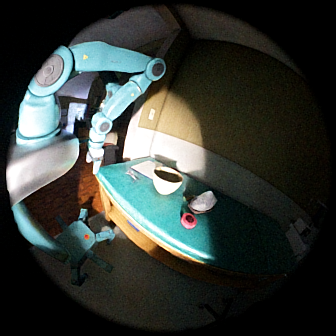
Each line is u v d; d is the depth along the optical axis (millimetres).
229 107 611
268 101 379
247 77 399
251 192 655
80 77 1361
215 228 364
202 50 464
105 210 627
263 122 481
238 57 321
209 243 281
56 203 489
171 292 289
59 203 525
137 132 791
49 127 65
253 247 238
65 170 135
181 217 379
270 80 256
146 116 792
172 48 424
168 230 311
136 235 584
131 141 835
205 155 821
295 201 334
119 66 114
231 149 700
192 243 274
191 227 337
